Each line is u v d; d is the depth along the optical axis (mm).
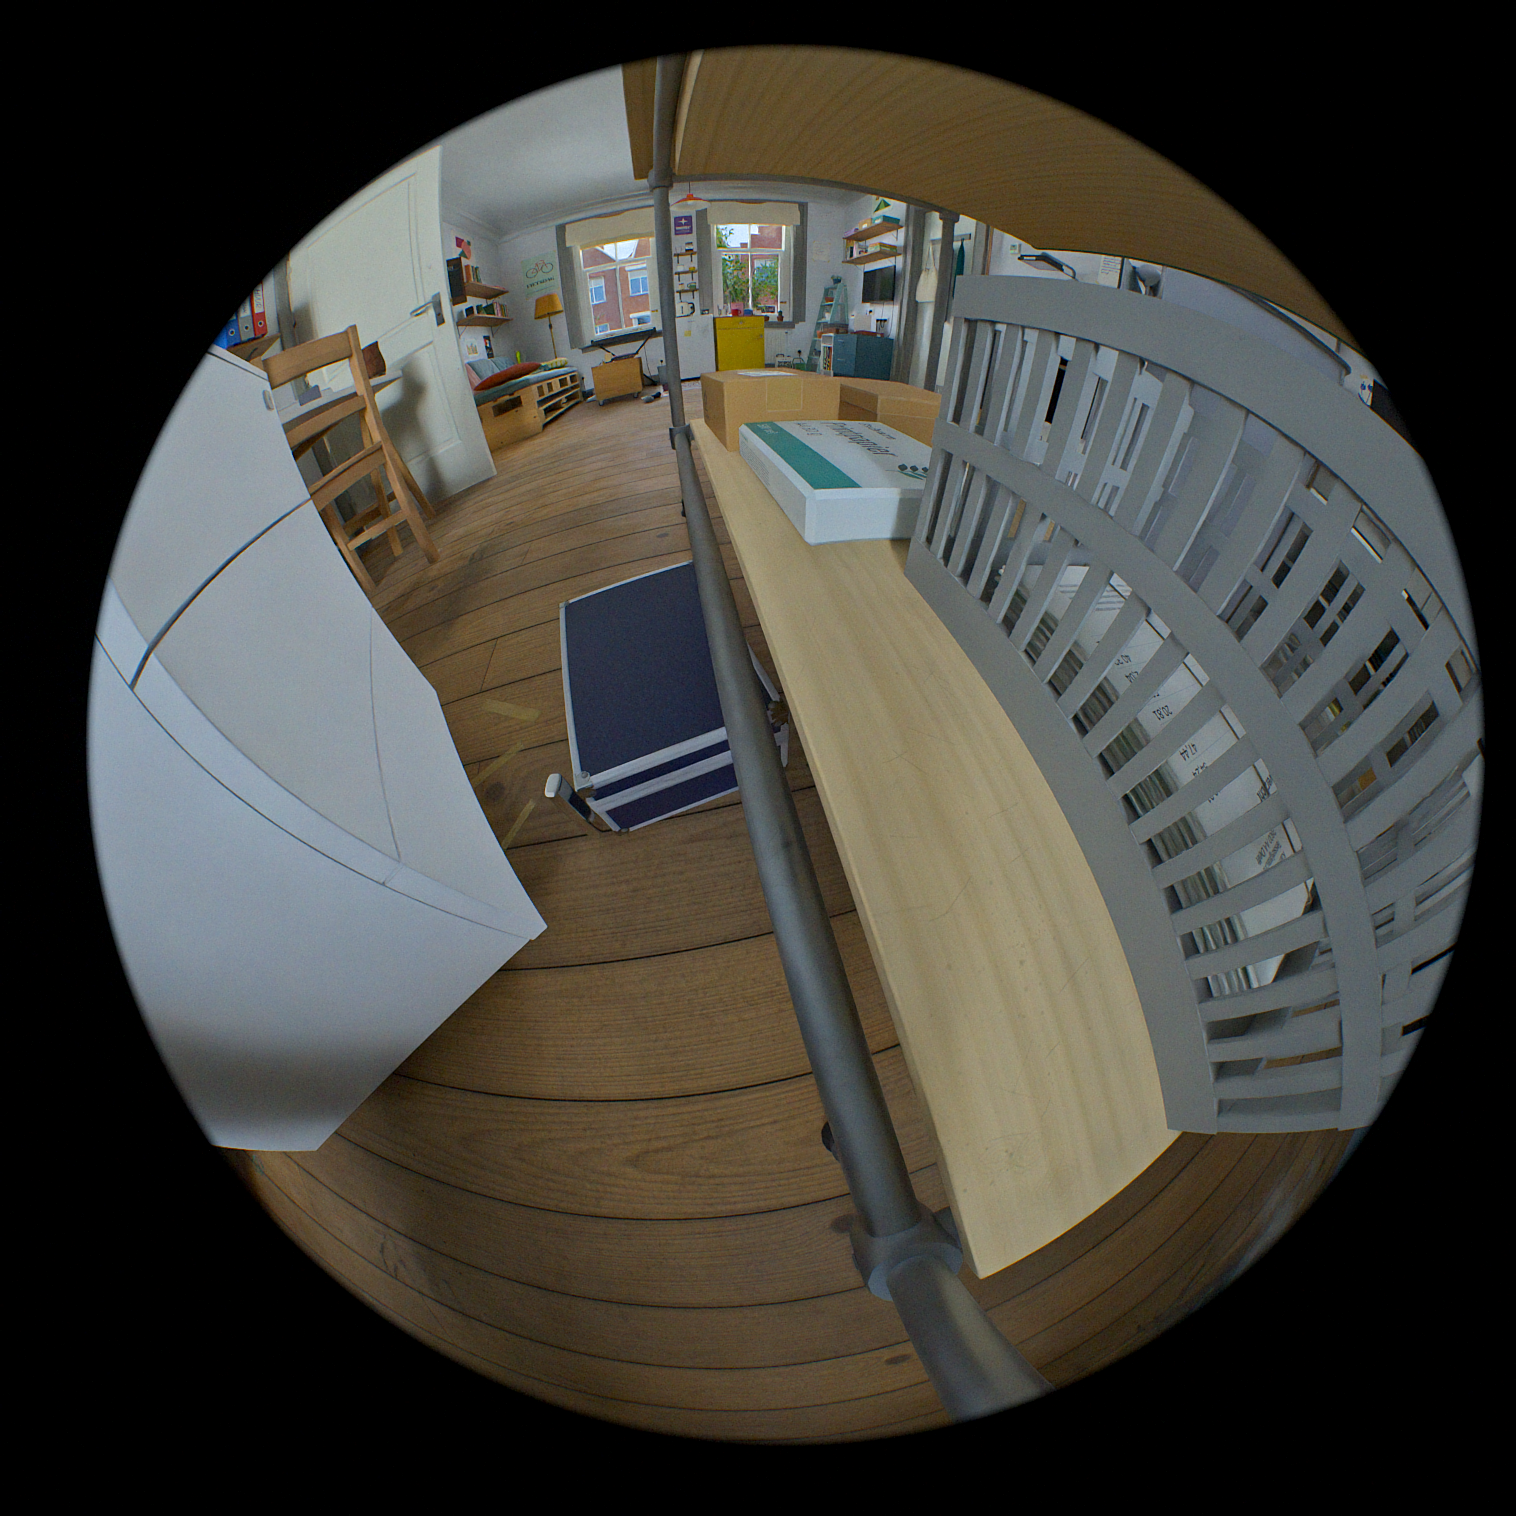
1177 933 98
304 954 87
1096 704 176
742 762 212
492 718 486
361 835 118
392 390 679
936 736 195
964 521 193
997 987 127
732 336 2881
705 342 2851
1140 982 114
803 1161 221
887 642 234
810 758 197
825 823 410
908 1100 253
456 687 524
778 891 172
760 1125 243
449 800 271
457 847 228
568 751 456
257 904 59
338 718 142
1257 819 66
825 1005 143
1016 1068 107
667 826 406
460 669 548
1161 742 108
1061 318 69
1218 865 106
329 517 526
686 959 331
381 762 180
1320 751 445
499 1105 219
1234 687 72
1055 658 159
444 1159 154
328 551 192
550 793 308
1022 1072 105
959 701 209
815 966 152
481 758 448
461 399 935
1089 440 184
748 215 1628
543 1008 289
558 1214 154
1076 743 155
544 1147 202
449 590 713
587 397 3070
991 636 201
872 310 2494
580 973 314
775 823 189
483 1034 261
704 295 2575
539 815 407
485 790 421
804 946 157
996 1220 64
